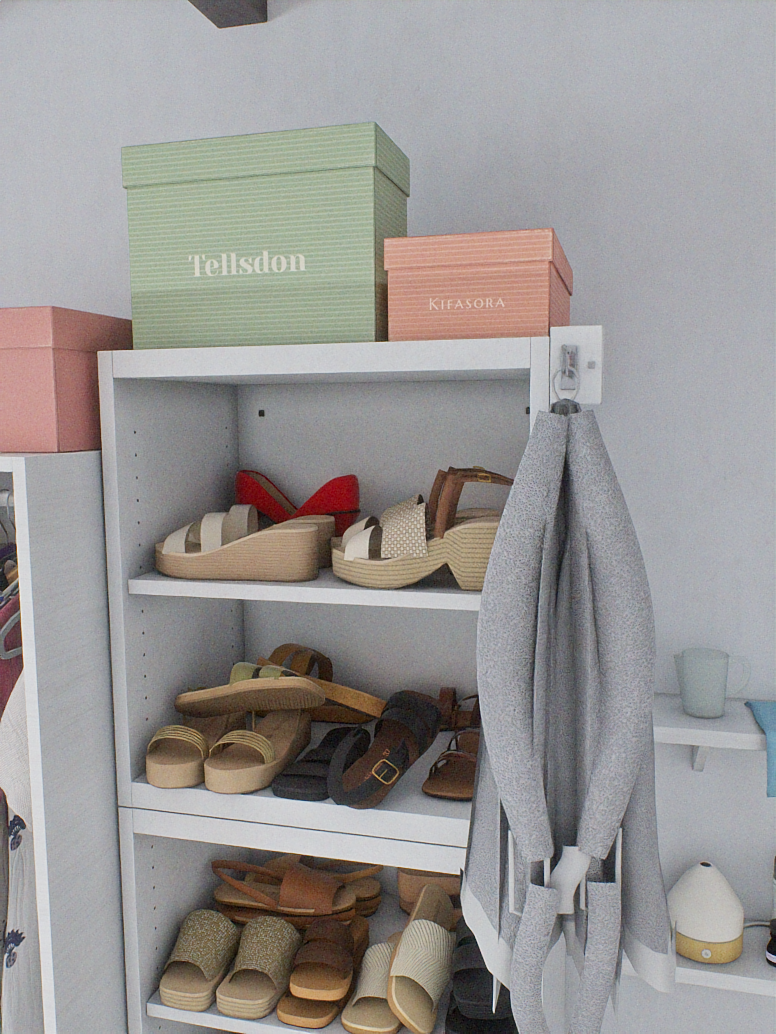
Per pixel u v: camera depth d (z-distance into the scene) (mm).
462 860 1149
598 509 918
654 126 1415
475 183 1498
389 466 1525
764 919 1505
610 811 944
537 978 974
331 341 1164
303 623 1600
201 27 1596
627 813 968
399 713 1240
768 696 1464
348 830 1187
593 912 966
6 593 1341
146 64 1631
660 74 1404
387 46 1512
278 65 1566
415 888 1512
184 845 1428
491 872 1035
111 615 1247
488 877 1038
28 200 1726
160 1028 1365
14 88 1708
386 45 1512
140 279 1227
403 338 1123
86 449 1230
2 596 1333
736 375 1423
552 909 955
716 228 1407
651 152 1420
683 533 1471
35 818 1130
